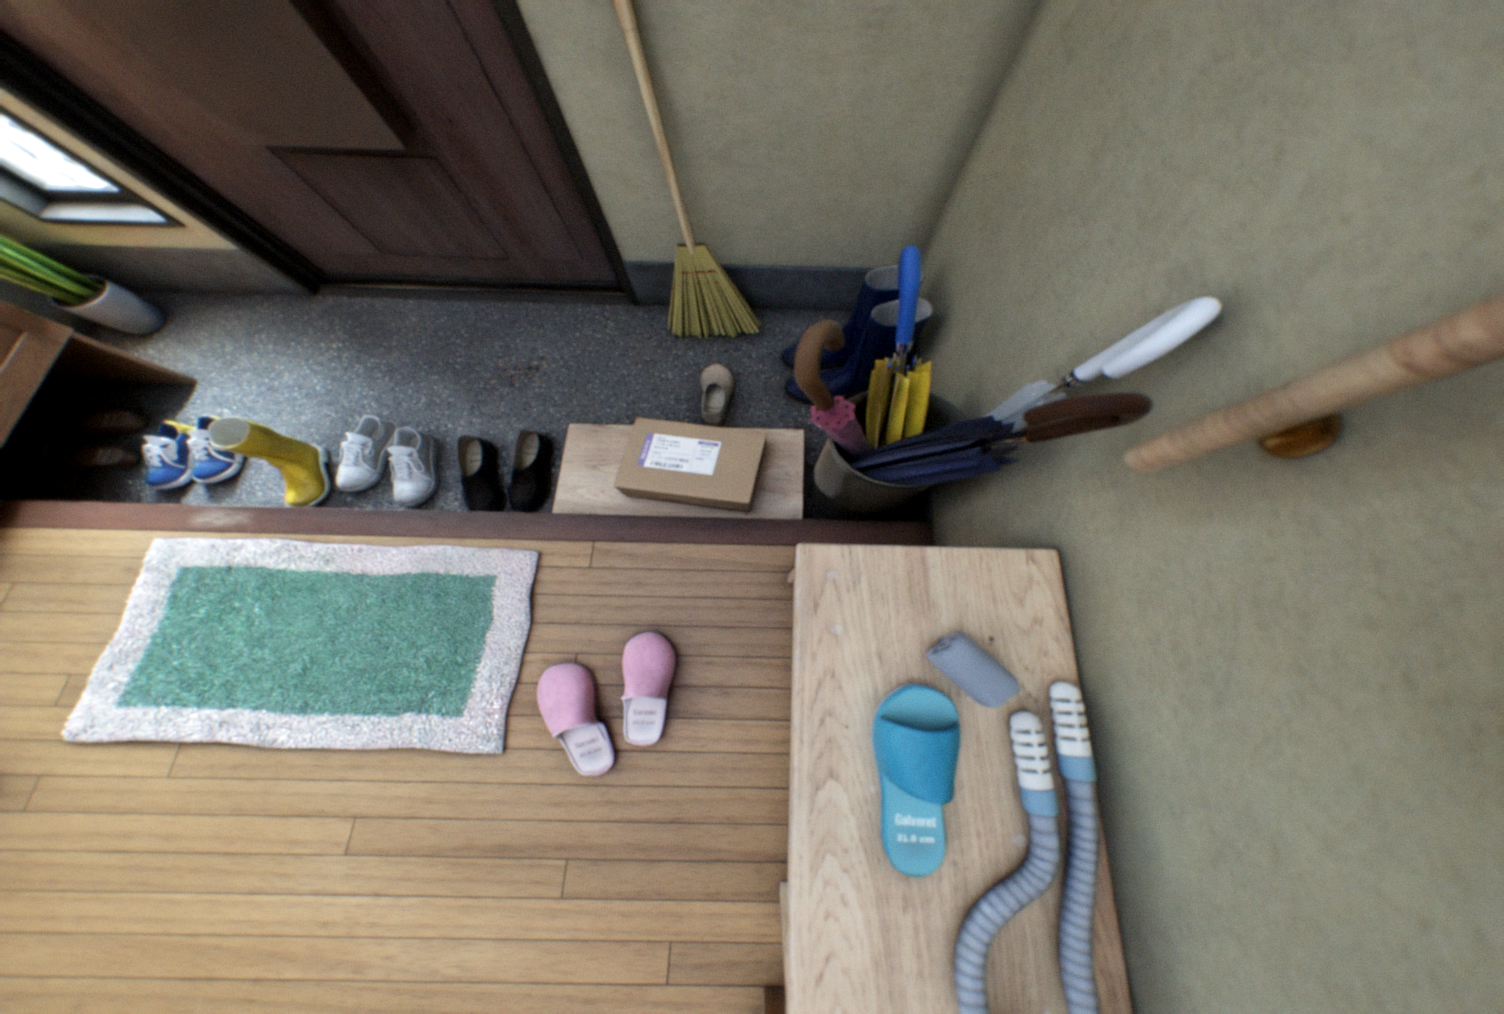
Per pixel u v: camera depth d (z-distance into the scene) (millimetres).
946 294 983
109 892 775
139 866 787
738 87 794
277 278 1301
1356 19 296
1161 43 449
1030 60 686
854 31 713
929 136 870
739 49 739
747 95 806
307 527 975
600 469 1123
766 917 780
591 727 852
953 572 551
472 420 1256
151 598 910
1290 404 263
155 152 984
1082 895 433
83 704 848
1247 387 354
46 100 854
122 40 789
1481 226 240
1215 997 359
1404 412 266
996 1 673
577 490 1105
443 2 728
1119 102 501
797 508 1101
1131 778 447
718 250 1167
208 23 716
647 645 867
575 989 746
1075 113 576
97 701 851
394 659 885
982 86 784
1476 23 244
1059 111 609
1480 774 232
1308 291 316
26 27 776
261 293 1368
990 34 713
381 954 756
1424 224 261
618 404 1280
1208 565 379
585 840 810
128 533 965
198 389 1271
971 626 532
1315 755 301
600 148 908
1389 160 277
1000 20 695
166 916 766
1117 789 464
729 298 1207
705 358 1331
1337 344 299
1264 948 326
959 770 486
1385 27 281
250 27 720
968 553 559
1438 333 204
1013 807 476
